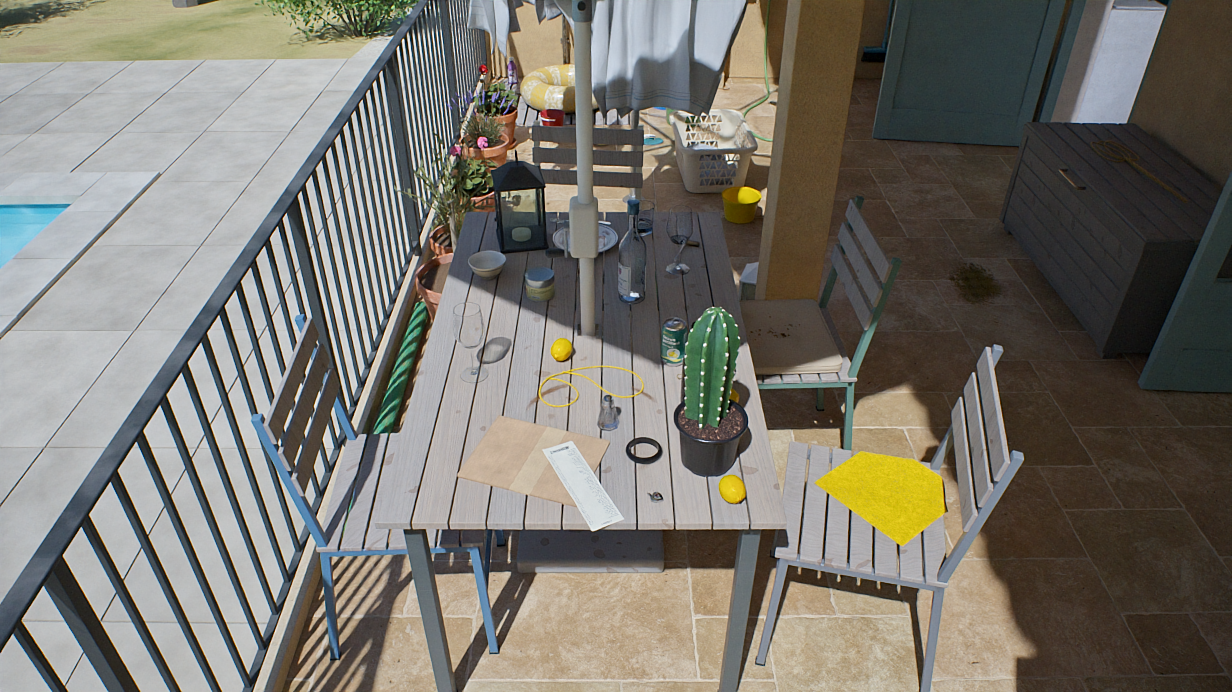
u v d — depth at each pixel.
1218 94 3.588
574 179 3.295
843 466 2.315
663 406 2.072
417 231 3.948
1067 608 2.495
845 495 2.228
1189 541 2.699
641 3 3.344
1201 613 2.478
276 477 2.306
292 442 1.956
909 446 3.061
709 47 3.491
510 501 1.819
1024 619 2.465
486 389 2.123
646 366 2.200
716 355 1.724
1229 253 3.168
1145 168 3.642
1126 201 3.384
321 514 2.711
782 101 2.871
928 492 2.236
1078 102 5.123
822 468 2.312
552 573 2.603
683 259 2.637
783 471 2.959
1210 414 3.203
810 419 3.180
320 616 2.474
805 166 2.904
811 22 2.624
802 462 2.331
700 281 2.534
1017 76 5.001
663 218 2.855
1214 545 2.684
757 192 4.437
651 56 3.484
